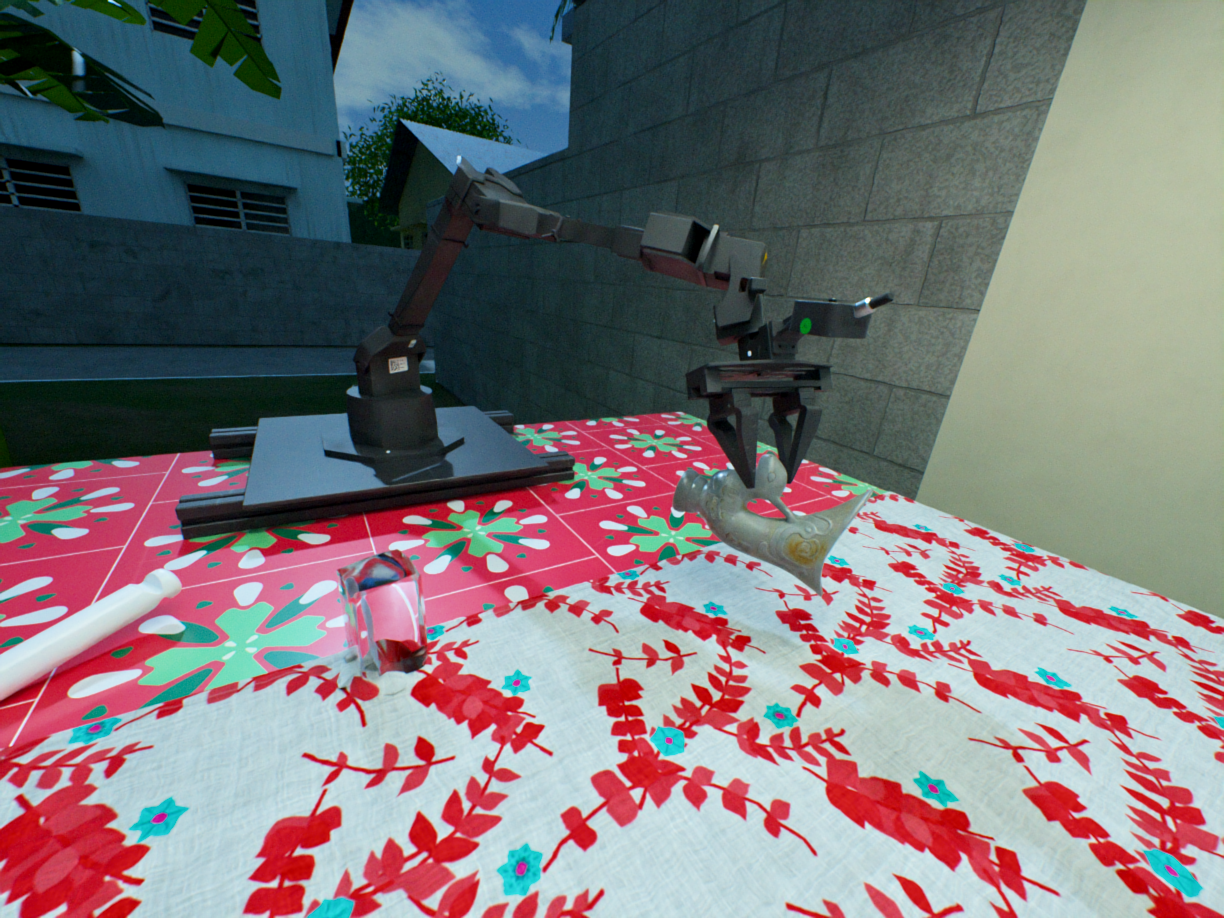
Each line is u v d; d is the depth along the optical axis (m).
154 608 0.436
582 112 2.317
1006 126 1.002
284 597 0.464
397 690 0.366
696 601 0.509
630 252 0.490
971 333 1.102
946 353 1.150
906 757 0.351
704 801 0.308
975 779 0.339
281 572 0.501
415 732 0.338
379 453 0.692
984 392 1.096
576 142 2.397
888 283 1.240
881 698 0.402
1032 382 1.022
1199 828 0.318
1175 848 0.304
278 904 0.242
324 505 0.612
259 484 0.587
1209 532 0.844
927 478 1.223
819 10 1.297
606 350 2.416
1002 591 0.577
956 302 1.119
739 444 0.433
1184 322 0.837
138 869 0.251
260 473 0.617
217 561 0.510
